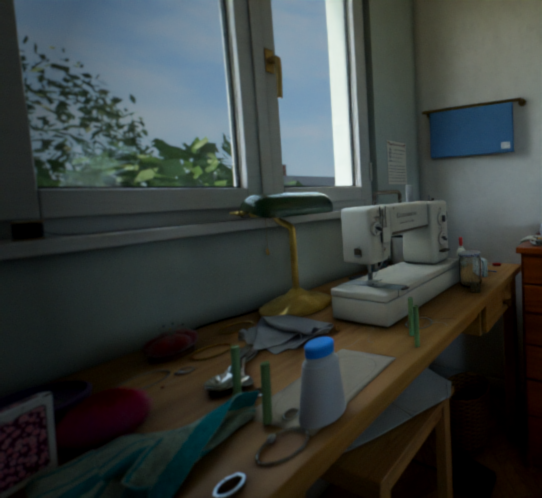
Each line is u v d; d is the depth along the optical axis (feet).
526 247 3.717
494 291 3.346
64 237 1.941
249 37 3.076
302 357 2.070
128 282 2.266
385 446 2.457
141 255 2.325
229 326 2.608
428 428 2.841
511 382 4.318
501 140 4.922
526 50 4.898
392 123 5.039
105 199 2.203
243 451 1.341
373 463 2.312
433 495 3.615
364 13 4.623
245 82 3.031
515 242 5.134
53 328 1.989
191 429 1.321
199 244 2.637
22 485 1.228
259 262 3.080
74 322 2.059
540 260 3.663
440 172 5.584
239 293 2.910
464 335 5.582
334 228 3.936
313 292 3.053
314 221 3.668
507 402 4.357
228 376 1.820
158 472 1.183
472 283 3.243
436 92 5.529
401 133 5.257
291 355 2.101
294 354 2.112
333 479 2.411
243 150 3.024
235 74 3.003
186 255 2.558
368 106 4.686
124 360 2.151
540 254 3.719
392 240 4.530
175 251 2.496
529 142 4.959
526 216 5.042
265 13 3.226
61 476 1.235
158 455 1.218
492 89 5.140
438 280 3.160
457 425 4.052
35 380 1.933
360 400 1.623
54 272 1.992
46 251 1.874
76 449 1.400
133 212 2.321
